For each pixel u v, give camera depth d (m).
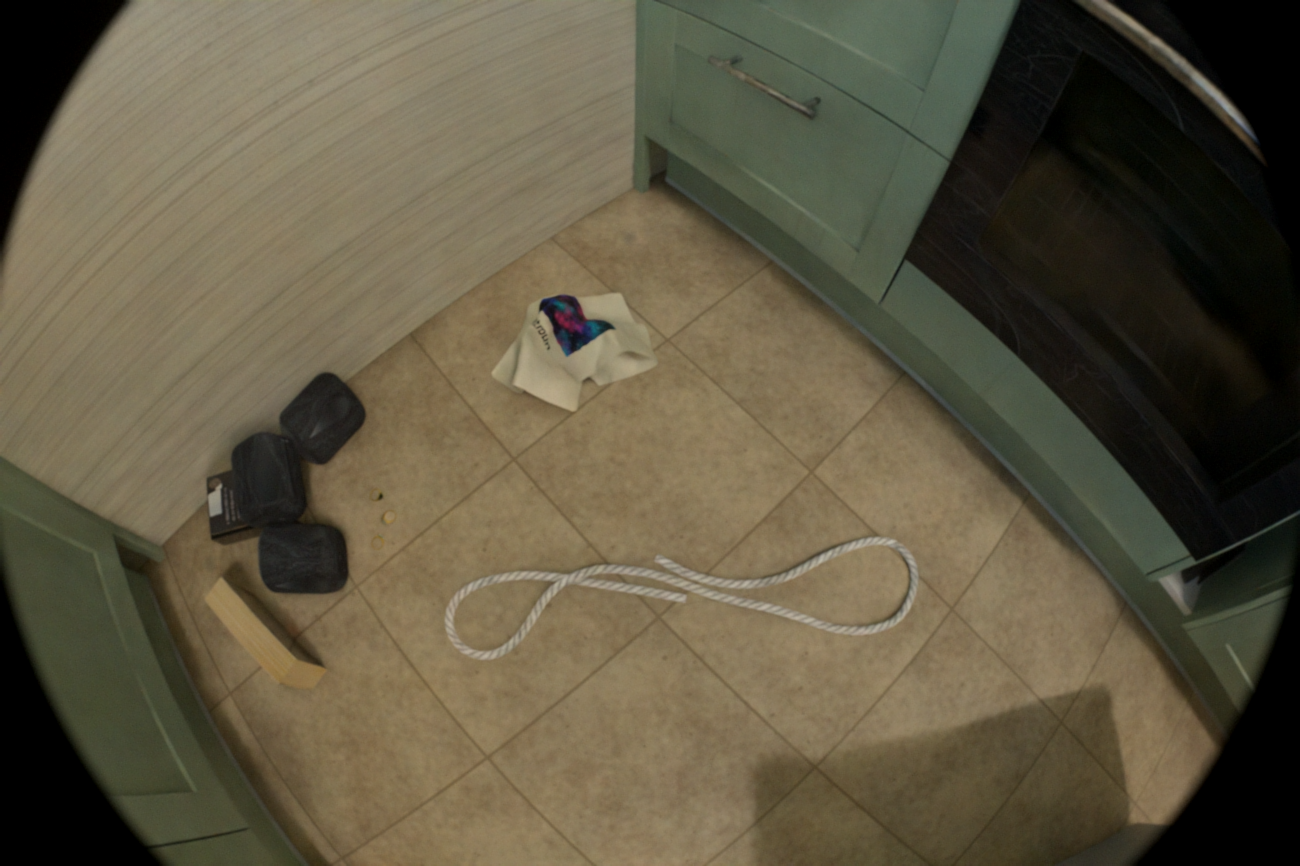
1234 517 0.425
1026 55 0.382
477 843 0.609
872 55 0.546
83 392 0.490
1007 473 0.862
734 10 0.630
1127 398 0.513
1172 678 0.677
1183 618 0.641
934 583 0.784
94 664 0.407
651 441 0.876
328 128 0.571
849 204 0.739
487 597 0.767
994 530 0.819
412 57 0.581
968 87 0.476
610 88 0.861
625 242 1.046
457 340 0.947
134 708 0.431
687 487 0.846
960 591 0.777
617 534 0.813
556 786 0.655
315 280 0.722
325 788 0.621
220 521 0.745
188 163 0.452
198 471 0.751
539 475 0.849
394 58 0.564
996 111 0.452
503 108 0.749
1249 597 0.451
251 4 0.376
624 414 0.895
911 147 0.590
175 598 0.722
